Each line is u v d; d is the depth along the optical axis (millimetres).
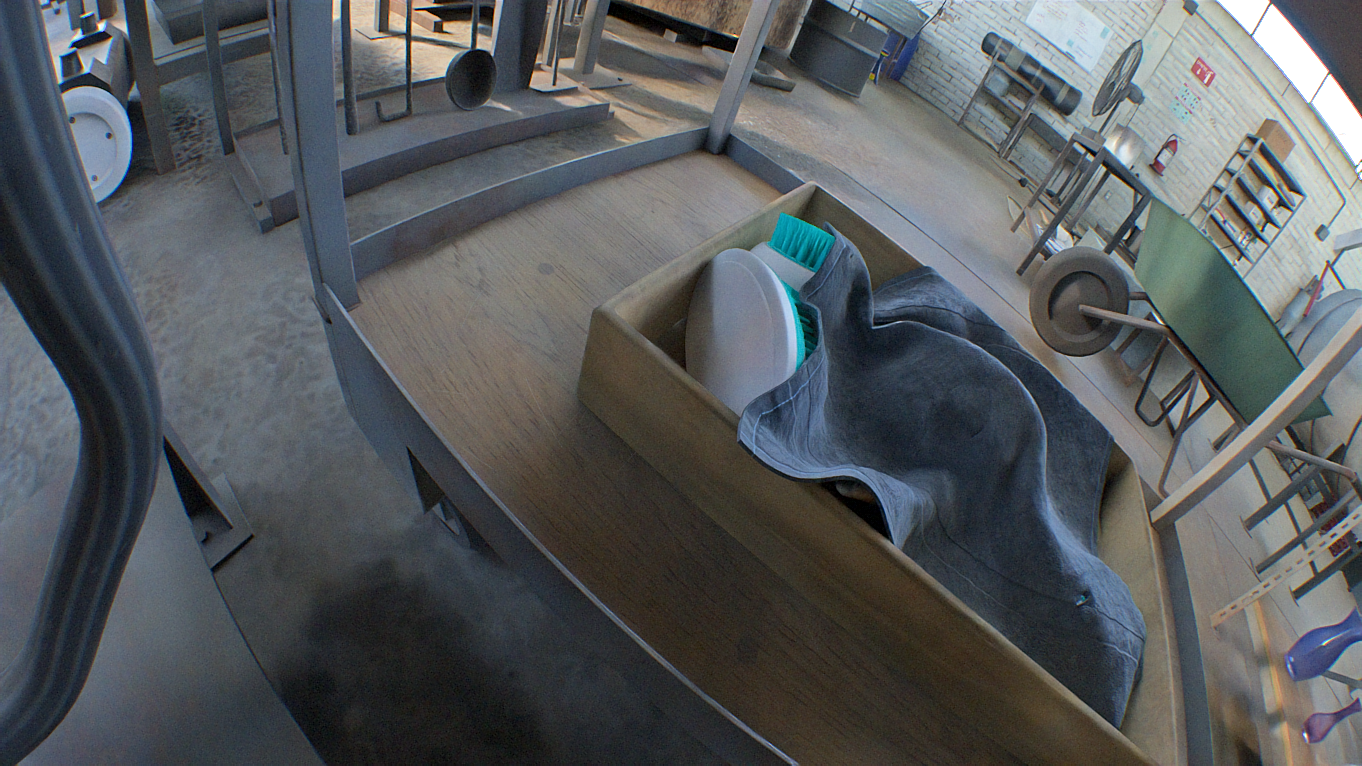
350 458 435
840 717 231
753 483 250
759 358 274
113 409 96
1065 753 215
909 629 238
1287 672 586
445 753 316
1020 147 4915
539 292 349
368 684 321
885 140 2316
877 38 2568
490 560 439
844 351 379
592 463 278
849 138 2000
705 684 221
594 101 1148
